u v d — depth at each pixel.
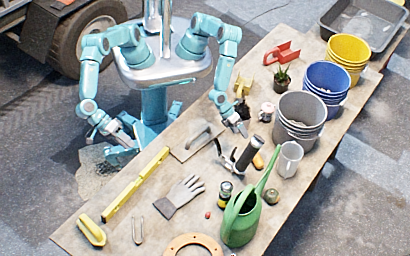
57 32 3.240
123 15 3.639
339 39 2.891
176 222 2.130
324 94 2.519
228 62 2.195
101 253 1.985
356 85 2.925
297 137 2.376
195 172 2.324
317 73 2.728
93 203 2.132
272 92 2.775
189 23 2.765
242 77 2.814
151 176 2.271
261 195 2.292
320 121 2.482
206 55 2.596
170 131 2.470
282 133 2.408
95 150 3.276
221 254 2.039
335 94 2.520
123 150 3.018
